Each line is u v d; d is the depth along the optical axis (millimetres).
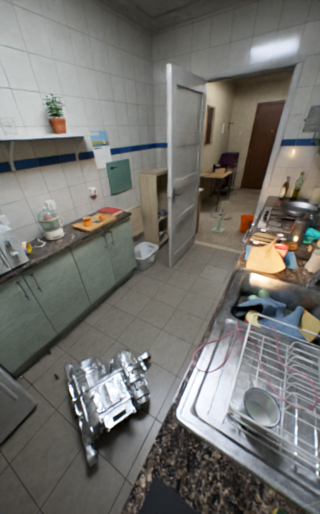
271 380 635
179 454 497
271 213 1749
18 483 1068
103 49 1702
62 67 1470
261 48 1753
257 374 631
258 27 1699
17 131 1344
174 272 2607
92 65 1659
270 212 1849
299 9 1543
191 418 556
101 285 2017
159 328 1872
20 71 1269
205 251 3018
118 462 1118
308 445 502
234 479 457
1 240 1135
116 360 1374
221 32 1830
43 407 1365
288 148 2012
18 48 1230
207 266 2684
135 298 2228
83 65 1596
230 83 4482
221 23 1800
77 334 1858
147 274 2596
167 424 549
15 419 1221
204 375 652
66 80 1518
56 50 1407
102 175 2075
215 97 3989
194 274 2548
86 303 1899
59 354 1695
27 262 1312
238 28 1762
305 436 517
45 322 1554
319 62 1627
